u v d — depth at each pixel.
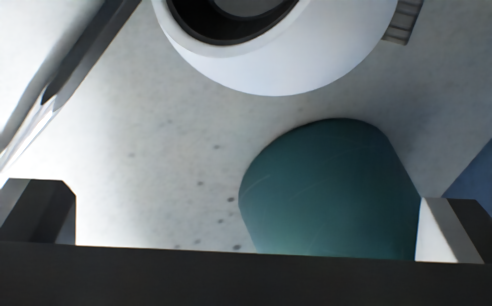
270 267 0.112
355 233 0.519
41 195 0.169
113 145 0.533
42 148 0.522
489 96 0.586
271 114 0.550
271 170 0.554
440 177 0.615
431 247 0.169
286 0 0.384
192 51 0.385
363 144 0.554
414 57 0.553
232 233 0.595
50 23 0.480
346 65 0.387
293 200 0.540
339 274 0.112
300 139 0.555
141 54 0.504
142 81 0.514
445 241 0.159
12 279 0.108
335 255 0.516
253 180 0.561
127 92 0.515
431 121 0.585
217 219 0.585
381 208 0.527
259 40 0.372
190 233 0.586
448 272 0.113
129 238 0.575
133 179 0.550
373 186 0.536
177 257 0.113
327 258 0.115
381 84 0.558
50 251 0.113
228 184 0.571
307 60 0.376
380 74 0.554
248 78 0.383
